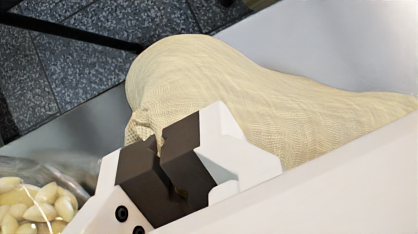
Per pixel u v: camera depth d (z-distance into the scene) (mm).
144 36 1392
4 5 777
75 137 539
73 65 1441
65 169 542
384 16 468
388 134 80
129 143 142
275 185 84
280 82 337
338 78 478
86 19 1431
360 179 75
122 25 1407
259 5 875
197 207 129
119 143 528
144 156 129
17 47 1484
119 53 1409
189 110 155
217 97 175
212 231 82
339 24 477
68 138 541
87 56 1431
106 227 121
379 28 469
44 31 976
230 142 115
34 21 934
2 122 1498
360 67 473
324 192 77
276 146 181
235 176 106
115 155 137
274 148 180
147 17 1390
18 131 1485
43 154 548
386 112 274
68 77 1445
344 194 75
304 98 230
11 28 1488
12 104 1489
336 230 71
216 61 218
